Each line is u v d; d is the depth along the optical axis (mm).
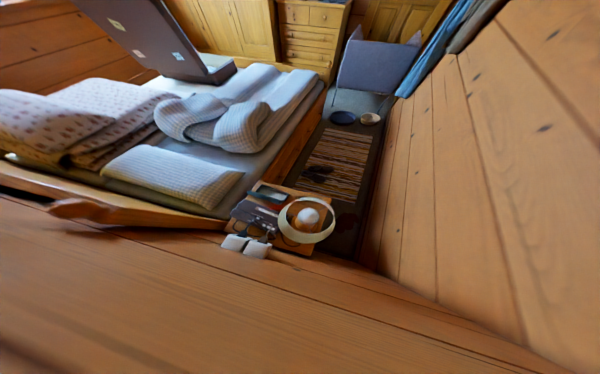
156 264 186
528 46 477
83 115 667
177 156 714
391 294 368
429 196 610
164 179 630
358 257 974
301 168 1422
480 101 567
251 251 368
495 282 321
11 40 1051
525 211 323
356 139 1631
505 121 446
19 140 588
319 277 340
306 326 144
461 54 836
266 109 856
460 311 357
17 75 1116
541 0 502
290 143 1046
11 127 578
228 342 102
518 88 451
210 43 1877
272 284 224
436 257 474
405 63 1317
